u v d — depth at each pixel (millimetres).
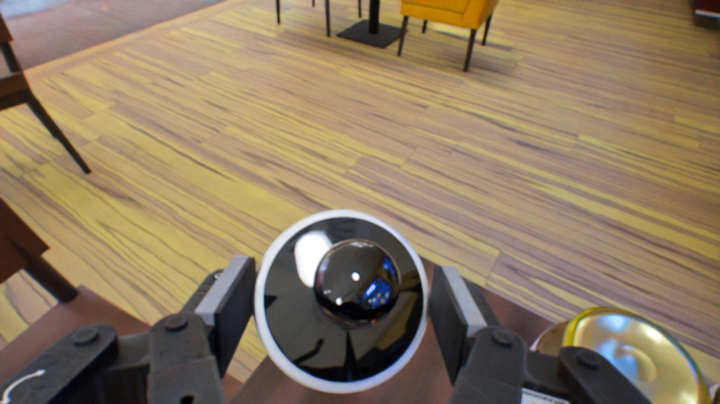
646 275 1261
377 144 1756
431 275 367
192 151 1685
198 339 87
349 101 2031
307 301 127
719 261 1311
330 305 93
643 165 1690
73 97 1993
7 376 556
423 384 294
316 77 2220
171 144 1719
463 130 1857
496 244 1342
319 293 95
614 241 1365
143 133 1775
